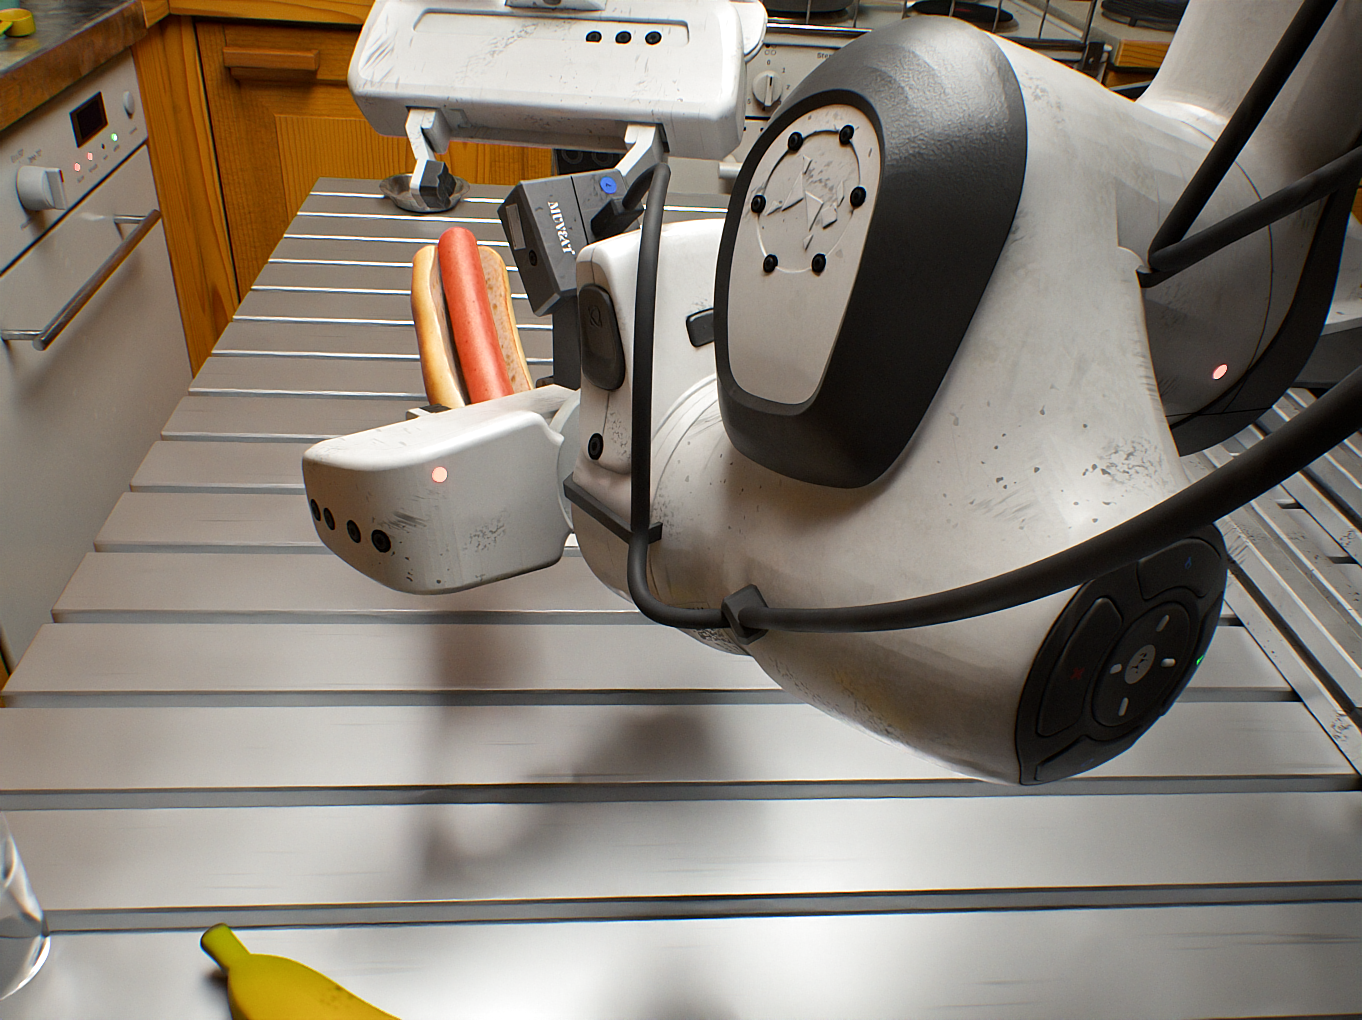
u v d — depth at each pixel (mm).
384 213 1039
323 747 482
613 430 329
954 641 233
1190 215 239
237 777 465
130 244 1162
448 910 423
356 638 542
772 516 275
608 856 444
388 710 503
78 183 1123
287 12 1353
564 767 482
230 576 576
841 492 260
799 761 495
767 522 276
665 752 494
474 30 551
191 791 459
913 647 241
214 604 556
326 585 575
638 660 543
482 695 519
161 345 1375
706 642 329
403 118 557
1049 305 234
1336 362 790
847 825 466
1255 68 298
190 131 1439
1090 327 236
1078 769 252
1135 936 430
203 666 519
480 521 366
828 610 226
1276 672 569
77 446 1135
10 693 497
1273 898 461
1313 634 543
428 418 415
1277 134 296
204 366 764
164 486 643
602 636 556
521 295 904
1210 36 308
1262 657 579
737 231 272
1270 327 299
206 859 430
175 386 1427
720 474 300
